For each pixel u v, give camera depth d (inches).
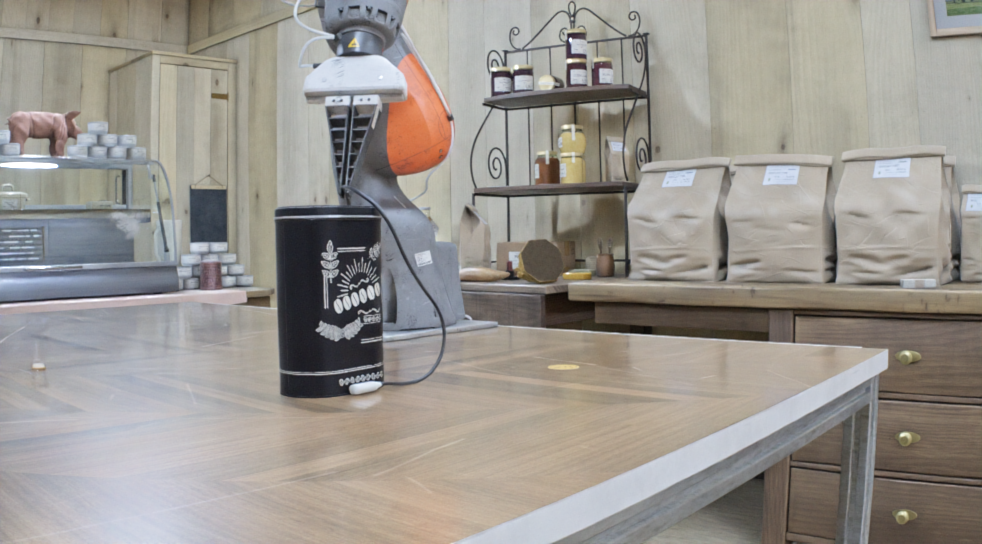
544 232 147.64
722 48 123.82
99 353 49.74
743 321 92.44
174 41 225.98
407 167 60.73
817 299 85.35
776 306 88.45
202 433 28.93
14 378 39.45
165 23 223.54
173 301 123.14
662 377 39.45
